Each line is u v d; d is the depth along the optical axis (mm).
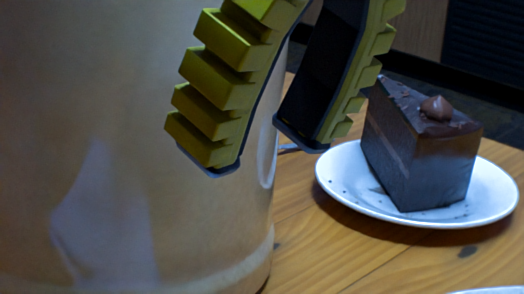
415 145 753
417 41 3330
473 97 3336
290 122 362
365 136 861
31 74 532
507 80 3148
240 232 614
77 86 530
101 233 565
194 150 319
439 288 689
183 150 332
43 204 562
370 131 850
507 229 782
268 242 661
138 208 563
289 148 890
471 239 761
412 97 802
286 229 756
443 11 3234
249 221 620
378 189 818
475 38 3185
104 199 557
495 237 767
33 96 537
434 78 3418
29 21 521
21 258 581
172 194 567
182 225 578
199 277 601
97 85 530
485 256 737
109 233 566
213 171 324
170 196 567
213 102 306
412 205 780
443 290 686
